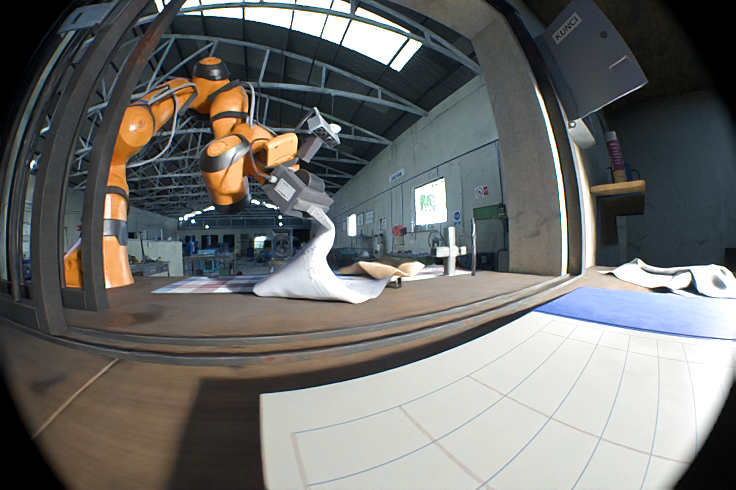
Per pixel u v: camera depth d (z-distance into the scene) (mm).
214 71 390
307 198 359
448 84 3608
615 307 124
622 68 143
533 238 425
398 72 3657
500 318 186
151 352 98
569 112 341
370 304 269
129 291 243
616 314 108
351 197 10130
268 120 6355
